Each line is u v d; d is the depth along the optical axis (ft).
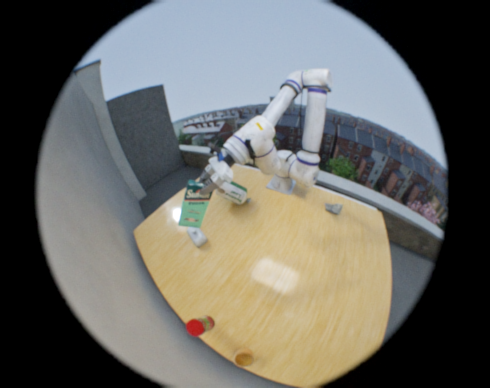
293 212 2.467
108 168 3.254
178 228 2.400
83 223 0.664
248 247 1.974
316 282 1.277
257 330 0.879
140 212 5.764
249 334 0.839
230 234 2.222
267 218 2.436
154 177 9.043
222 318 1.048
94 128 2.272
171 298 1.221
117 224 1.922
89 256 0.503
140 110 5.711
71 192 0.545
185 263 1.762
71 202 0.503
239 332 0.871
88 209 0.933
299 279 1.391
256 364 0.428
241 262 1.764
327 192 2.810
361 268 1.137
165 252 1.917
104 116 3.104
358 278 1.034
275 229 2.201
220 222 2.473
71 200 0.512
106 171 2.830
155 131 7.624
